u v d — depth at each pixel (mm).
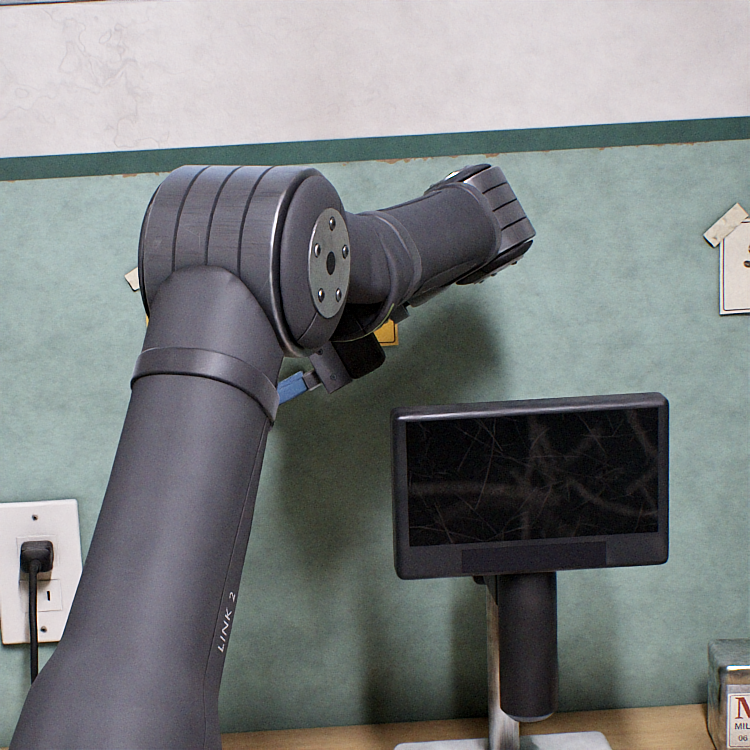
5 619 1724
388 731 1747
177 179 1142
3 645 1740
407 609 1745
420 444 1423
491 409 1421
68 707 1015
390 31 1622
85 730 1005
